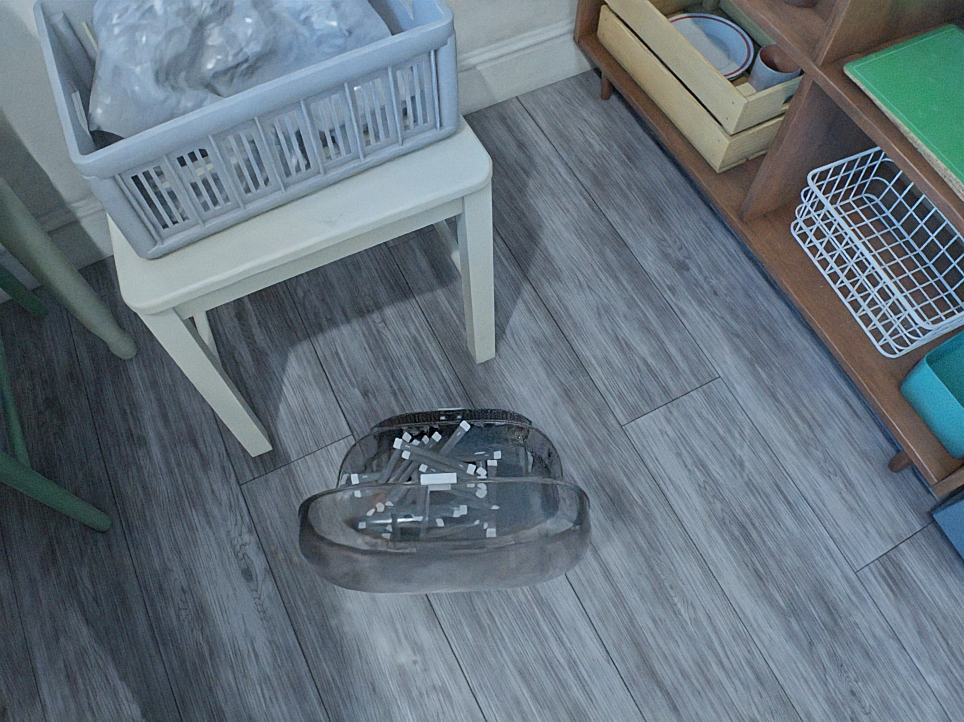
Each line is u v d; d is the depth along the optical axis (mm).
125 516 1082
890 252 1123
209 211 727
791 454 1109
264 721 950
